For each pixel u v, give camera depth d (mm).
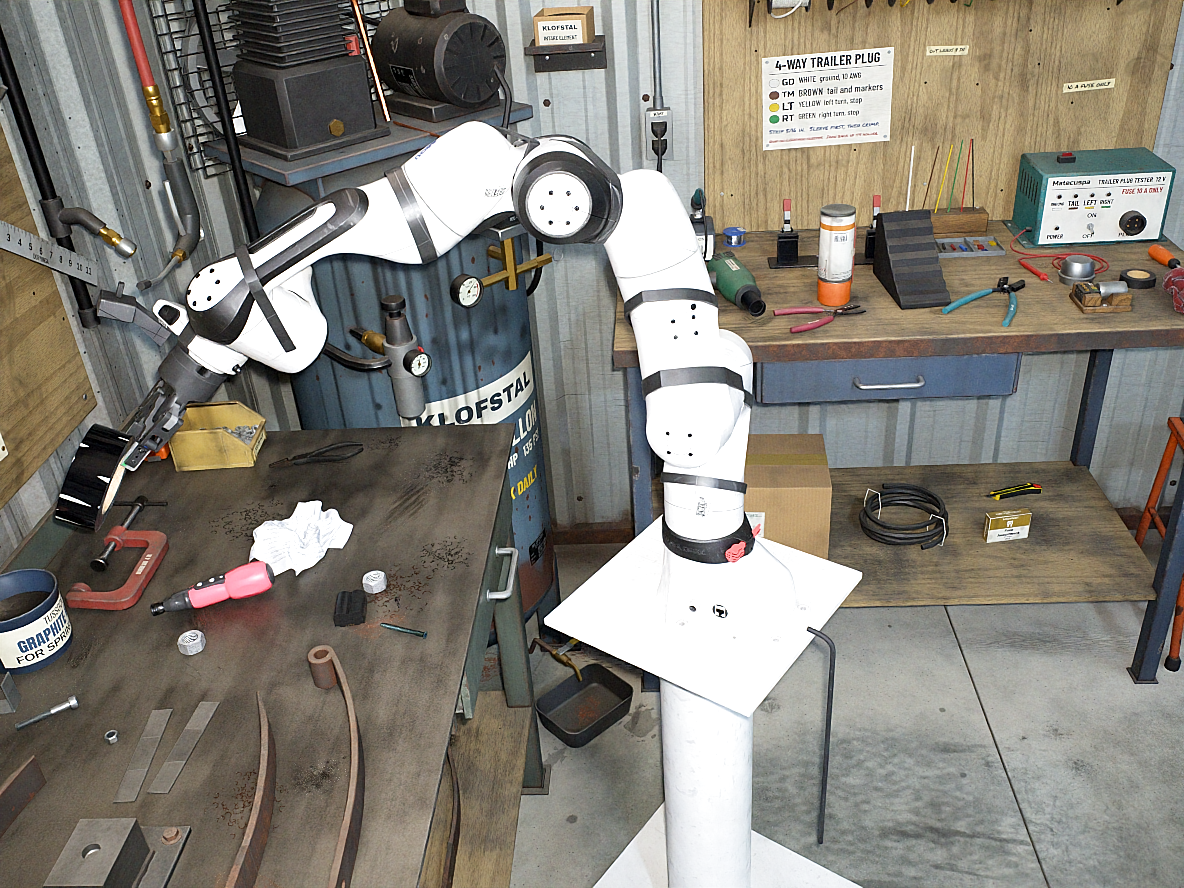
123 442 1365
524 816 2213
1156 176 2223
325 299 1956
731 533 1458
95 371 1800
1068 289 2126
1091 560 2419
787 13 2157
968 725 2347
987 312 2059
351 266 1907
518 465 2257
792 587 1496
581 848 2135
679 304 1287
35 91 1701
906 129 2372
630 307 1299
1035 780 2207
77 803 1201
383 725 1274
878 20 2259
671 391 1297
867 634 2621
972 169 2359
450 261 1947
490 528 1612
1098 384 2629
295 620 1454
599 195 1191
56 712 1321
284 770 1223
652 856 2092
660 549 1670
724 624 1485
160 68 2131
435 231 1246
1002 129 2363
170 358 1376
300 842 1135
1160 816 2112
